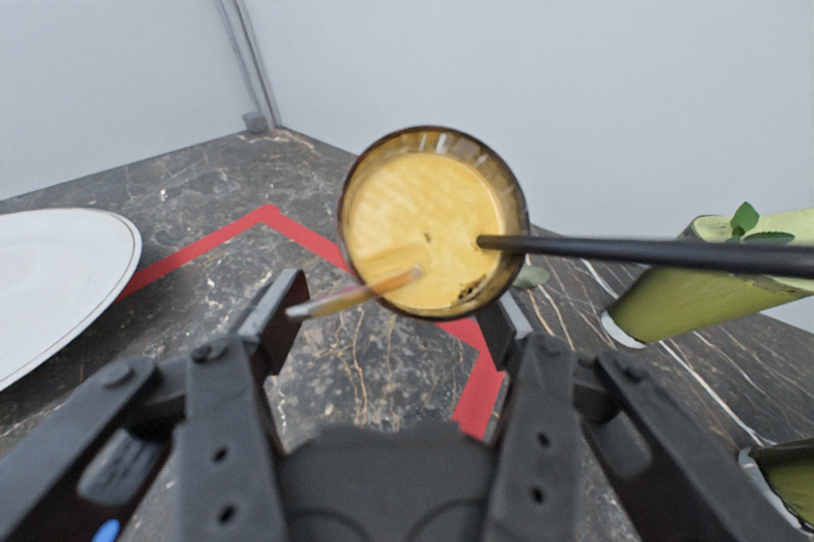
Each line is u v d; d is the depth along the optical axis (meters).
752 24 0.214
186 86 0.493
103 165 0.446
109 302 0.219
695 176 0.290
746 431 0.235
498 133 0.379
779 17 0.206
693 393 0.256
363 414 0.221
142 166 0.470
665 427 0.052
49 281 0.275
